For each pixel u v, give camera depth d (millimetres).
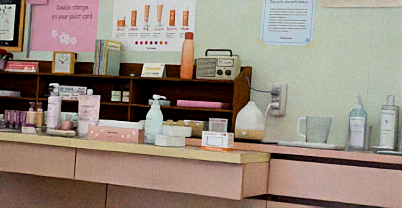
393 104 2405
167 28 2902
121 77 2817
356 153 2158
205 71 2692
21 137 2455
